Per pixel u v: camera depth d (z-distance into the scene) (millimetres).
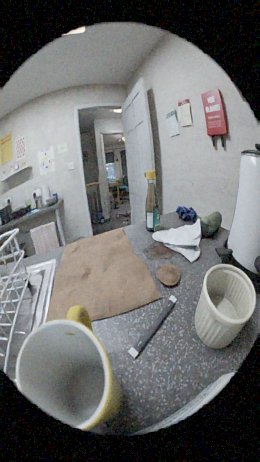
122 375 102
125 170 7315
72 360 95
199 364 85
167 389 75
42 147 1350
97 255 335
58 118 1307
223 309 125
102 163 3137
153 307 184
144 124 1120
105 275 259
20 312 176
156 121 1133
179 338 128
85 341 84
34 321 161
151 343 134
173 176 1137
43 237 1346
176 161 1039
